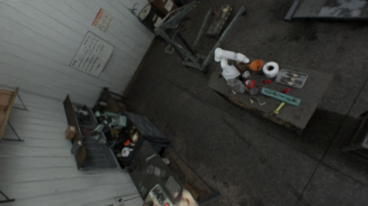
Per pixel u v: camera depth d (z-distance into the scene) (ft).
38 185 5.800
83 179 7.107
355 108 6.106
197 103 10.954
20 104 9.717
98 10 12.821
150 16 13.639
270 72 5.586
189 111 11.153
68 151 8.225
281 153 7.066
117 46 14.917
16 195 5.145
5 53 10.306
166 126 12.049
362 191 5.335
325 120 6.527
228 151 8.538
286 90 5.288
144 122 11.666
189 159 9.851
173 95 12.740
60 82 12.957
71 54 12.731
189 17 15.052
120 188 7.766
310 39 7.910
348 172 5.668
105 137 11.405
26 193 5.355
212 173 8.669
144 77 16.402
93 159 8.387
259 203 6.947
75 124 9.476
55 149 7.882
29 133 7.953
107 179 7.864
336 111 6.413
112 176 8.239
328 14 7.390
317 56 7.475
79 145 7.936
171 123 11.833
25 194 5.311
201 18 13.871
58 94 13.176
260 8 10.392
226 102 9.604
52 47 11.775
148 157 8.291
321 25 7.817
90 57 13.656
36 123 8.849
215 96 10.238
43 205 5.280
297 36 8.345
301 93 5.079
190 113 11.037
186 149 10.236
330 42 7.343
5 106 7.403
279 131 7.398
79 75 13.697
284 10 9.299
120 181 8.211
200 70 11.836
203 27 12.458
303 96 5.018
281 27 9.059
